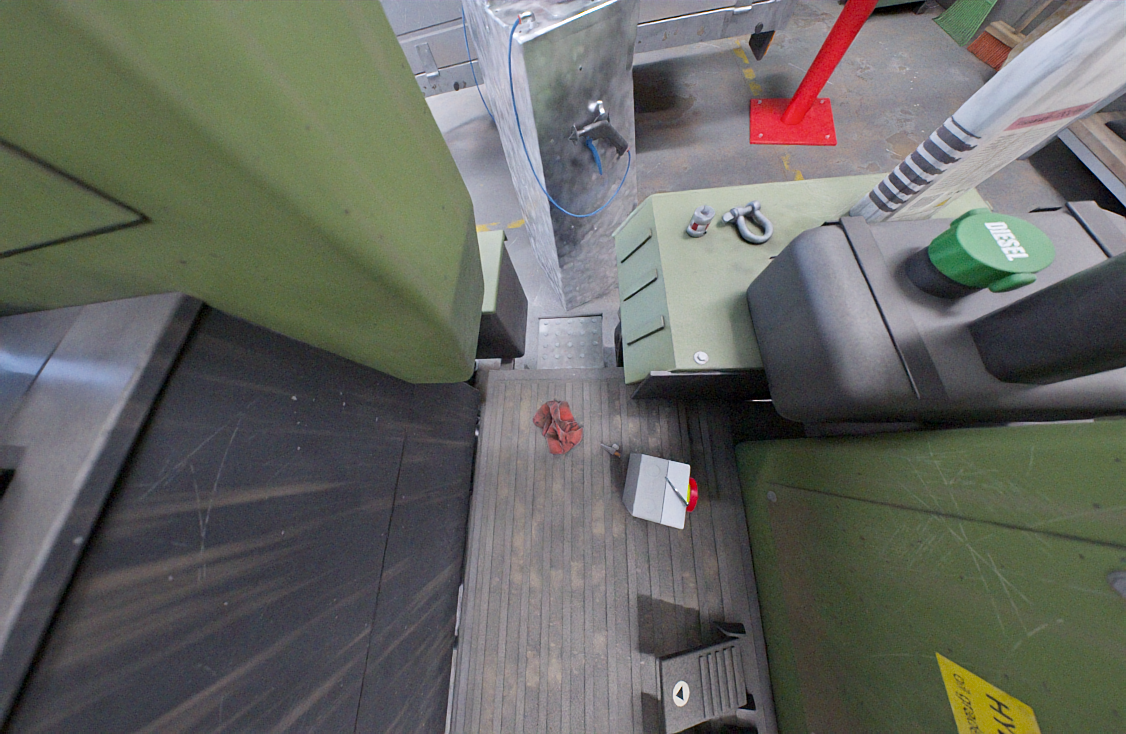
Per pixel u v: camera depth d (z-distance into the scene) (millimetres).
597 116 493
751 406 486
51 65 52
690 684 314
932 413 194
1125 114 881
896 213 315
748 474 414
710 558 405
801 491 303
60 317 154
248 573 170
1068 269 186
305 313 164
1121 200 835
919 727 184
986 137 232
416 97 148
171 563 136
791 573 316
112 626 117
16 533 104
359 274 125
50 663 101
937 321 190
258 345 180
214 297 145
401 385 328
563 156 553
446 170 183
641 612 397
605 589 414
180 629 138
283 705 185
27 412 129
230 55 67
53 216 87
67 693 104
